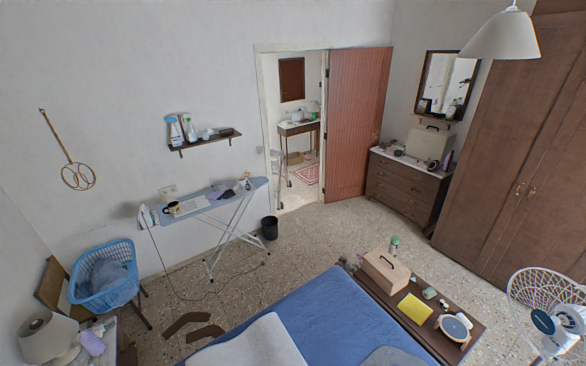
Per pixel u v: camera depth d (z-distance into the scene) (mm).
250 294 2277
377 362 1317
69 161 1696
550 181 1673
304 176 4230
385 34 2881
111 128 1768
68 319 1334
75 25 1465
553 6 1493
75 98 1595
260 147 2534
